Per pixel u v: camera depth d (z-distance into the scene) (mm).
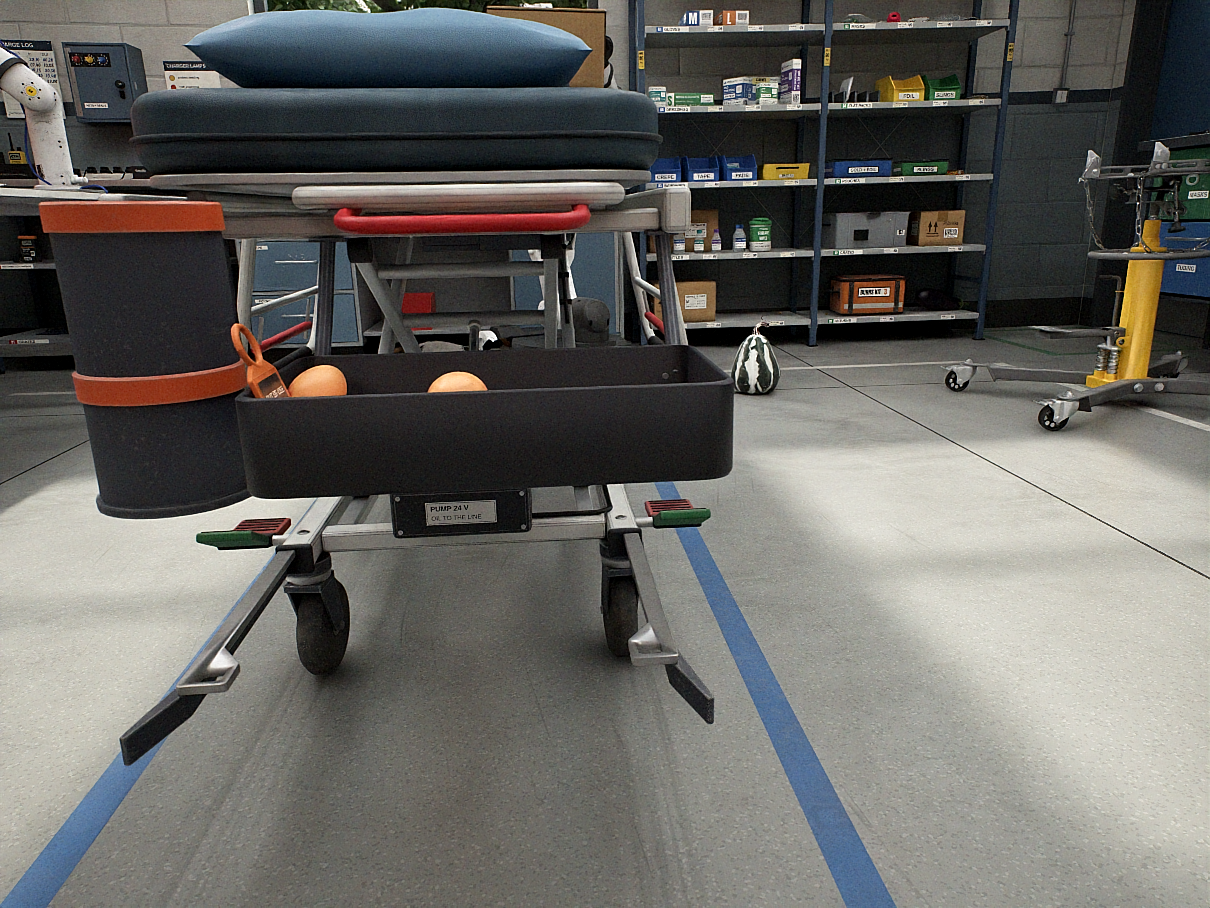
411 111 791
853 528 1953
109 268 665
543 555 1836
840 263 4861
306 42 812
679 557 1809
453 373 680
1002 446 2585
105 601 1669
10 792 1123
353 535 1304
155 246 671
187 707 897
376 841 1012
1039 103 4722
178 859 995
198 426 716
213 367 719
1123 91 4631
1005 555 1788
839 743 1174
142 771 1153
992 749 1158
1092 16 4630
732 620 1526
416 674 1372
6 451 2777
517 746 1181
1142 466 2363
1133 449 2524
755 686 1315
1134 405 3055
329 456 625
